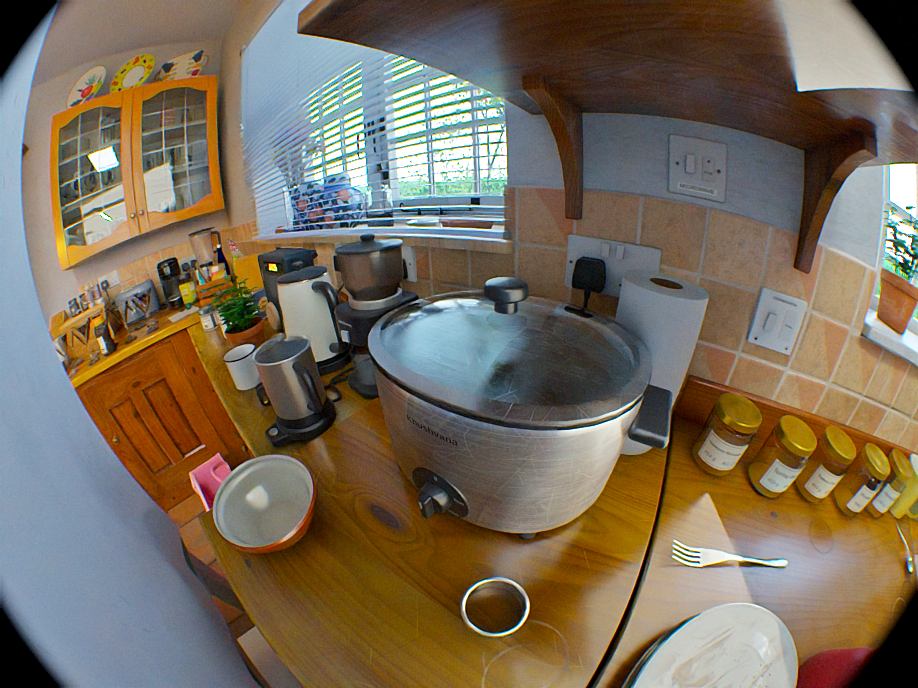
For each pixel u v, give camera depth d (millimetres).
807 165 147
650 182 324
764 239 244
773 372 288
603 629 165
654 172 314
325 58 510
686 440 357
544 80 220
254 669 192
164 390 934
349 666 145
